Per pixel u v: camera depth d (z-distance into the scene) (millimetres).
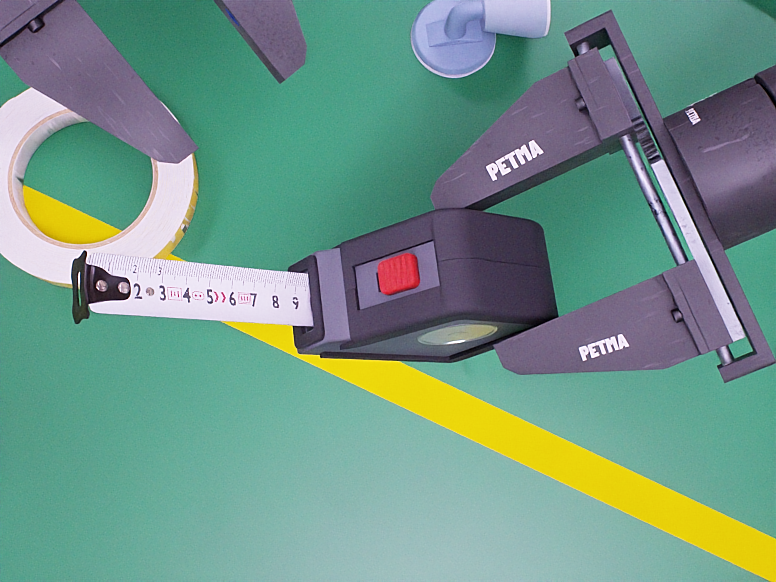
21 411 550
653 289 385
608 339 389
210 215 572
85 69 373
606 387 564
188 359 558
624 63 389
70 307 561
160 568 539
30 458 546
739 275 578
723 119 368
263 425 554
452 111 588
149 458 548
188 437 551
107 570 538
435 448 555
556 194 582
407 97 588
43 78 370
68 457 547
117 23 589
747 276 578
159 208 553
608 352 389
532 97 400
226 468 549
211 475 548
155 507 544
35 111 559
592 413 562
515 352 399
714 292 379
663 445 560
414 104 588
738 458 561
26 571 536
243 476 549
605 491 555
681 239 580
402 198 578
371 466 552
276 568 541
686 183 382
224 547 542
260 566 541
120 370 556
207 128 581
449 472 553
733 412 565
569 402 562
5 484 543
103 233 568
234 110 583
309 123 583
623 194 583
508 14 551
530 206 580
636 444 560
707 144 366
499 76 593
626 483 556
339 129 584
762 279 578
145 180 574
